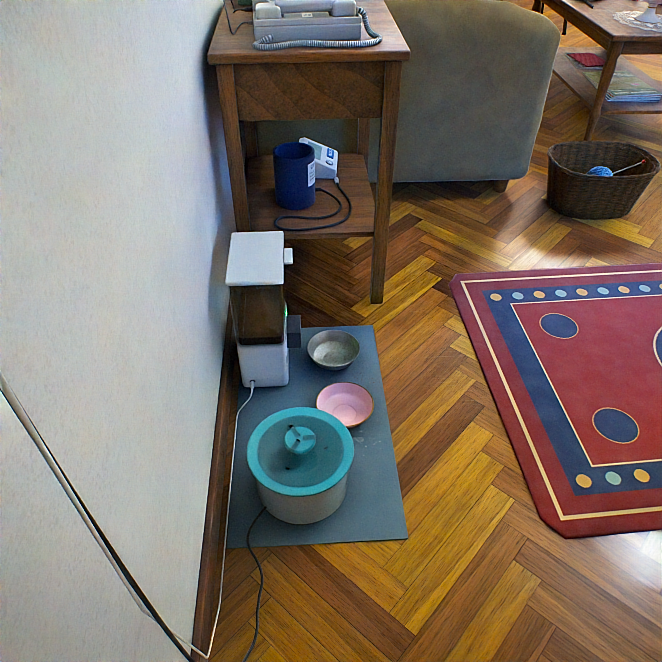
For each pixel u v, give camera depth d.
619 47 1.974
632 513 1.064
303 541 1.029
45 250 0.412
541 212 1.868
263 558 1.008
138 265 0.648
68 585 0.427
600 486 1.107
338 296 1.547
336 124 1.719
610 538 1.034
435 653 0.893
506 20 1.560
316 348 1.369
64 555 0.423
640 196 1.949
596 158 1.906
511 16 1.560
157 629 0.662
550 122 2.405
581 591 0.964
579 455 1.161
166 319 0.770
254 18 1.086
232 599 0.955
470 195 1.948
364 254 1.691
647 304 1.514
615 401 1.266
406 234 1.770
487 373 1.329
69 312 0.451
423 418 1.240
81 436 0.465
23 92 0.385
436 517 1.067
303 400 1.273
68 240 0.454
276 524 1.053
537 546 1.024
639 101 2.233
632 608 0.942
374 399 1.275
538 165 2.114
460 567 0.996
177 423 0.811
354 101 1.165
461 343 1.412
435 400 1.277
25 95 0.388
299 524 1.053
